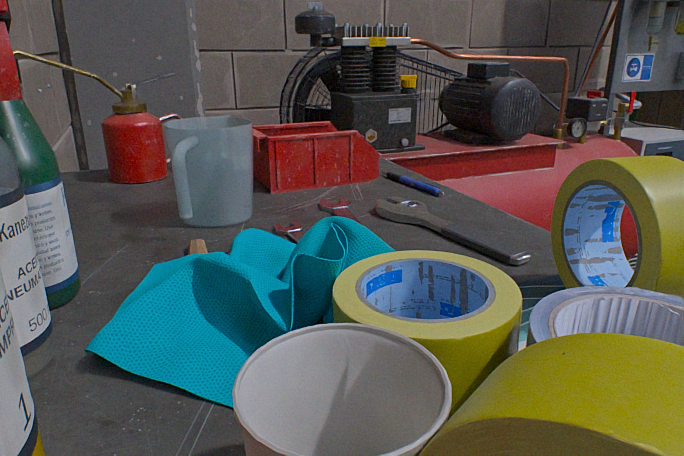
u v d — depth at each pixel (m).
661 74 2.010
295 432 0.229
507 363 0.160
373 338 0.221
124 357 0.305
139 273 0.443
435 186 0.672
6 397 0.197
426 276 0.344
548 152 1.611
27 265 0.293
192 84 1.601
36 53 1.107
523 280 0.427
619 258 0.394
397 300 0.349
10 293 0.282
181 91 1.595
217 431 0.263
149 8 1.497
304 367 0.223
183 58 1.569
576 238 0.393
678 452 0.101
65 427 0.266
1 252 0.275
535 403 0.122
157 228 0.551
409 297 0.350
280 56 1.879
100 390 0.294
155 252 0.487
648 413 0.111
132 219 0.579
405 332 0.259
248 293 0.320
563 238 0.391
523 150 1.573
